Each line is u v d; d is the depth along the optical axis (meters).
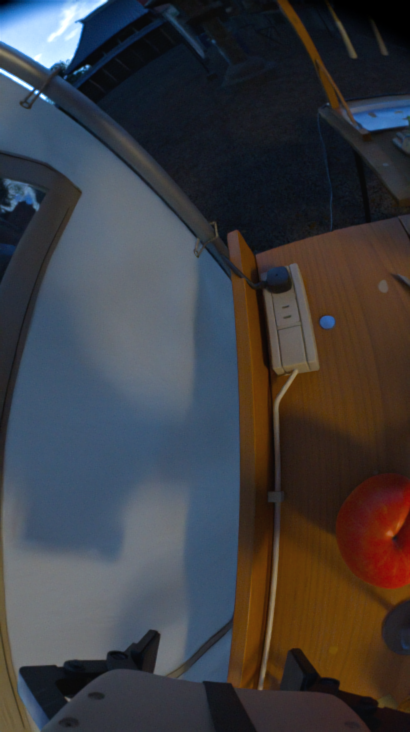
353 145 0.308
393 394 0.192
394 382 0.192
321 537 0.210
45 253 0.172
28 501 0.161
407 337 0.187
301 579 0.211
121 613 0.210
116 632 0.198
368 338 0.211
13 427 0.160
